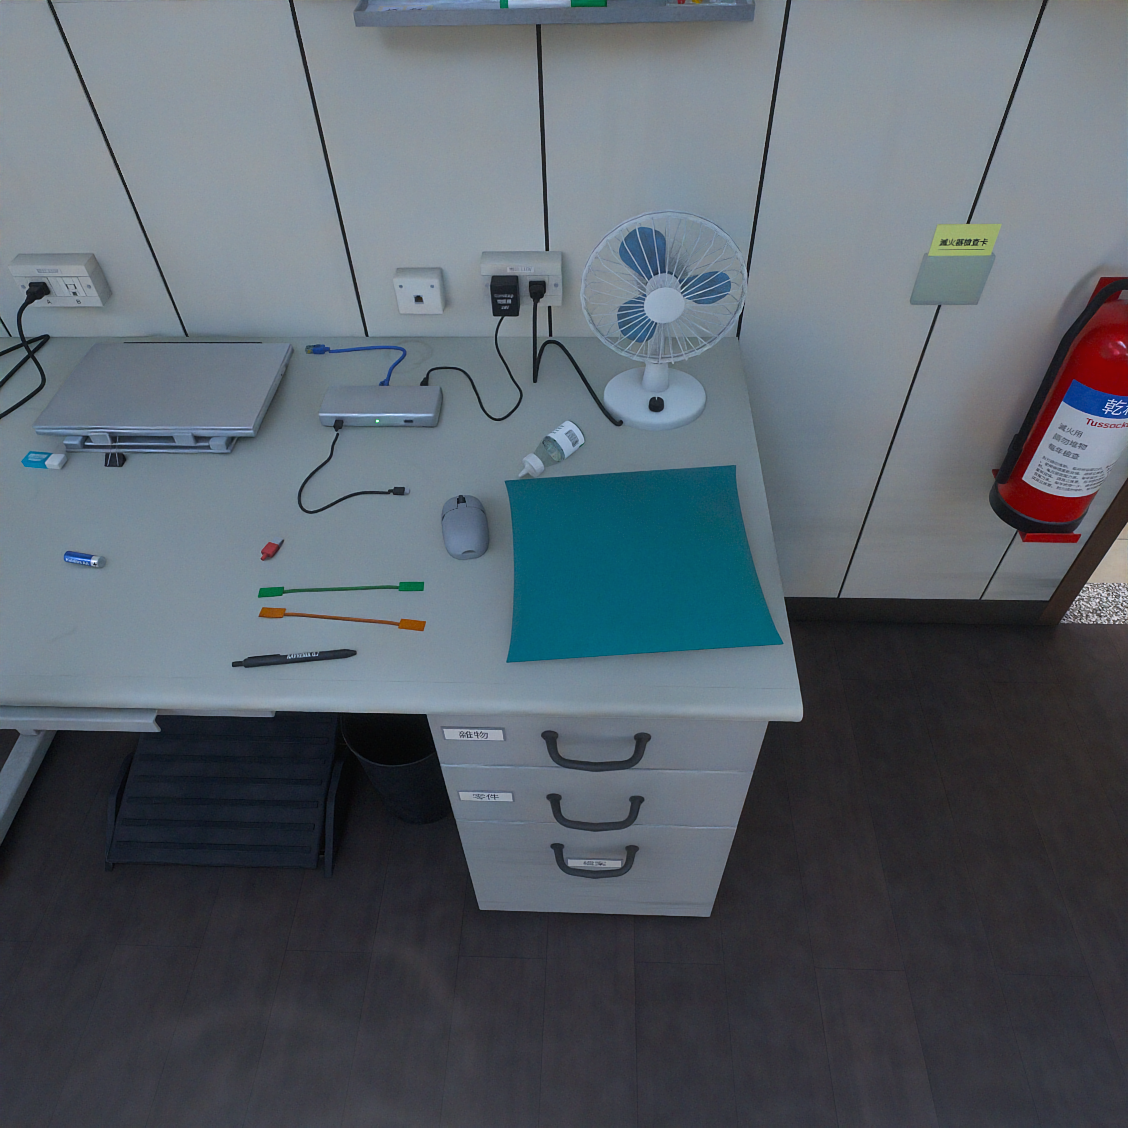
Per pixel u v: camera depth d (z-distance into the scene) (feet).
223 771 5.217
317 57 3.545
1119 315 3.923
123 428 3.876
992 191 3.851
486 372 4.296
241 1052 4.436
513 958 4.712
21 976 4.716
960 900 4.860
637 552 3.110
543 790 3.650
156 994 4.635
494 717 3.215
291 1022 4.525
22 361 4.431
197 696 3.041
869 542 5.601
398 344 4.483
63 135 3.826
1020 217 3.935
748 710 2.950
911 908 4.837
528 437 3.947
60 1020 4.561
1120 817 5.165
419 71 3.570
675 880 4.342
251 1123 4.224
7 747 5.690
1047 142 3.684
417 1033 4.474
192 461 3.895
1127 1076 4.262
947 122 3.639
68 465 3.899
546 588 3.075
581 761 3.199
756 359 4.572
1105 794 5.266
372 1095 4.291
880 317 4.353
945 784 5.338
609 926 4.814
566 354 4.362
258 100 3.682
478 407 4.107
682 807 3.719
